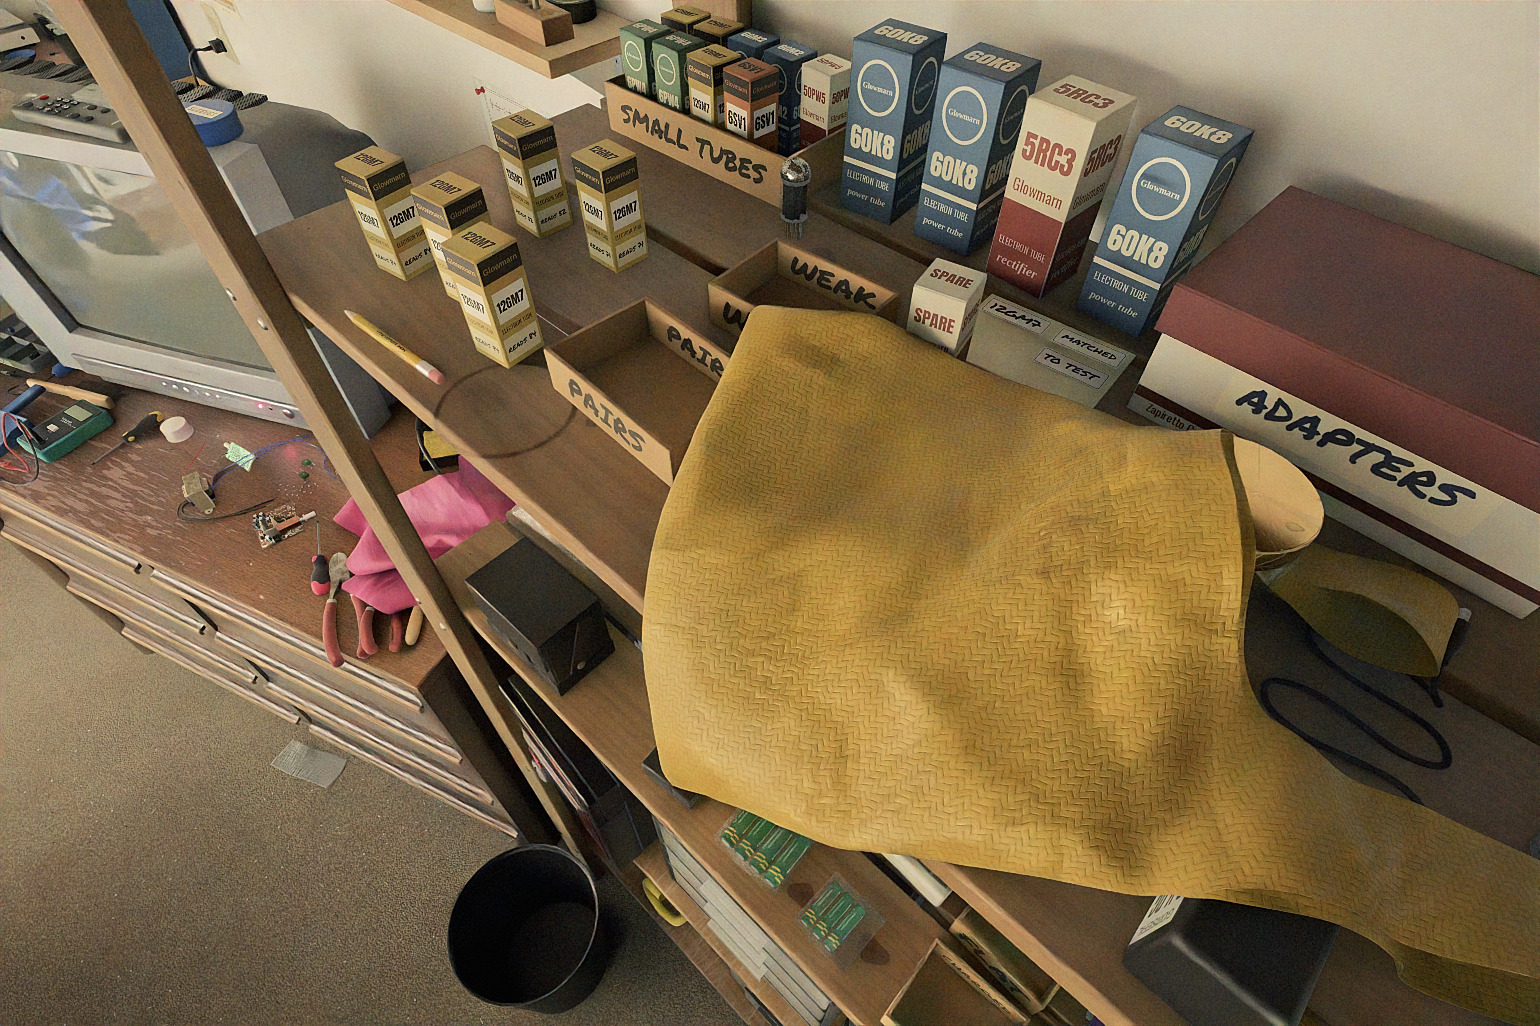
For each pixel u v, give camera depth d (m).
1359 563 0.373
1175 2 0.502
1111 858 0.266
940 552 0.345
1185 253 0.480
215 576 1.134
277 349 0.581
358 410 1.229
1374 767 0.327
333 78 1.485
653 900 1.404
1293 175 0.511
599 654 0.804
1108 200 0.603
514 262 0.451
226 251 0.502
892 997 0.629
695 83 0.616
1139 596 0.297
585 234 0.586
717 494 0.374
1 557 2.139
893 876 0.837
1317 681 0.356
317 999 1.491
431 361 0.492
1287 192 0.461
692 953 1.376
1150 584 0.296
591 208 0.528
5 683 1.901
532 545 0.790
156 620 1.634
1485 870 0.276
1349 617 0.373
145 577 1.367
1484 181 0.449
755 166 0.602
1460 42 0.424
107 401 1.340
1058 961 0.284
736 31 0.642
